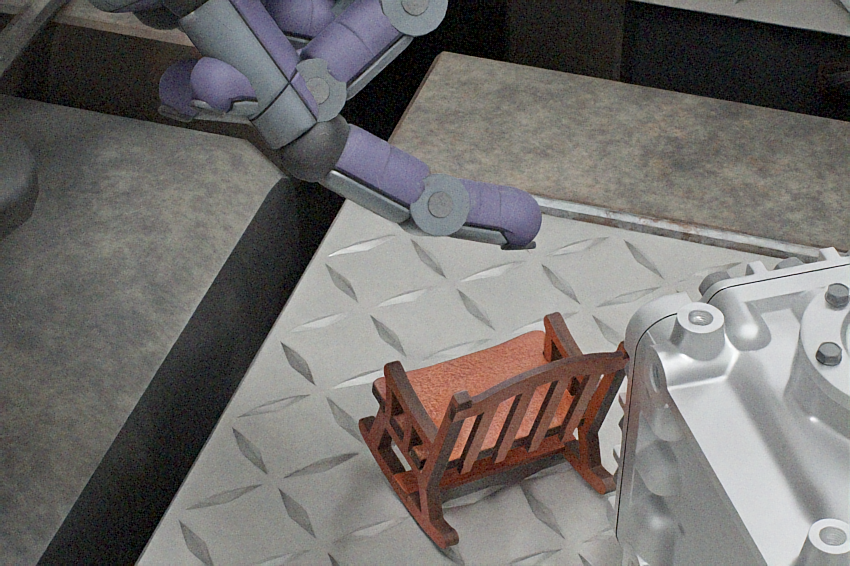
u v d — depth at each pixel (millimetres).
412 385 992
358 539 982
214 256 1147
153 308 1108
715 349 853
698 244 1146
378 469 1016
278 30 751
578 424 993
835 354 823
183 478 1115
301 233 1300
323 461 1017
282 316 1096
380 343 1082
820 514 803
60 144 1203
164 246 1138
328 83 753
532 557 973
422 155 1196
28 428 1033
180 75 787
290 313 1098
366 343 1082
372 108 1374
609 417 1045
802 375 833
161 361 1088
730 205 1168
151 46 1233
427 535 985
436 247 1140
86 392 1057
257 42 744
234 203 1178
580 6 1254
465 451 960
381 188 759
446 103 1234
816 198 1174
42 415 1040
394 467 1000
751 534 800
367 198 759
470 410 928
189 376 1106
